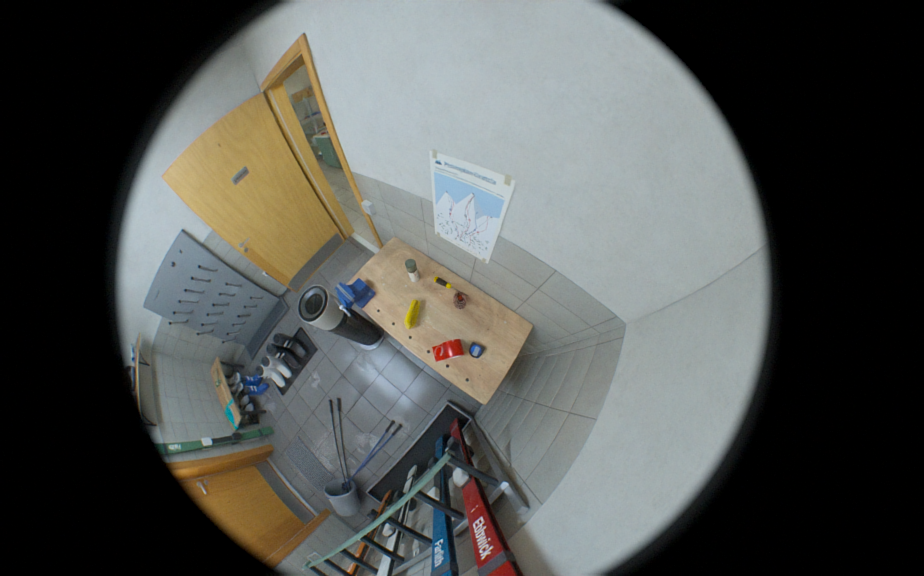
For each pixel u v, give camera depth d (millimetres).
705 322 145
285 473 997
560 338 856
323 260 2158
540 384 839
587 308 571
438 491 545
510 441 675
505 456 606
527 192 423
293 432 1269
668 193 164
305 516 686
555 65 141
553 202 394
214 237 885
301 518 628
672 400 157
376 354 1706
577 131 225
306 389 1508
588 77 125
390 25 154
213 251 924
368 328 1497
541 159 327
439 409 1483
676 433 102
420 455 1245
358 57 260
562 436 426
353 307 1920
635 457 154
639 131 137
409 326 906
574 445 349
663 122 89
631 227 280
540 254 560
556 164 313
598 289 479
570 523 139
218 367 1092
